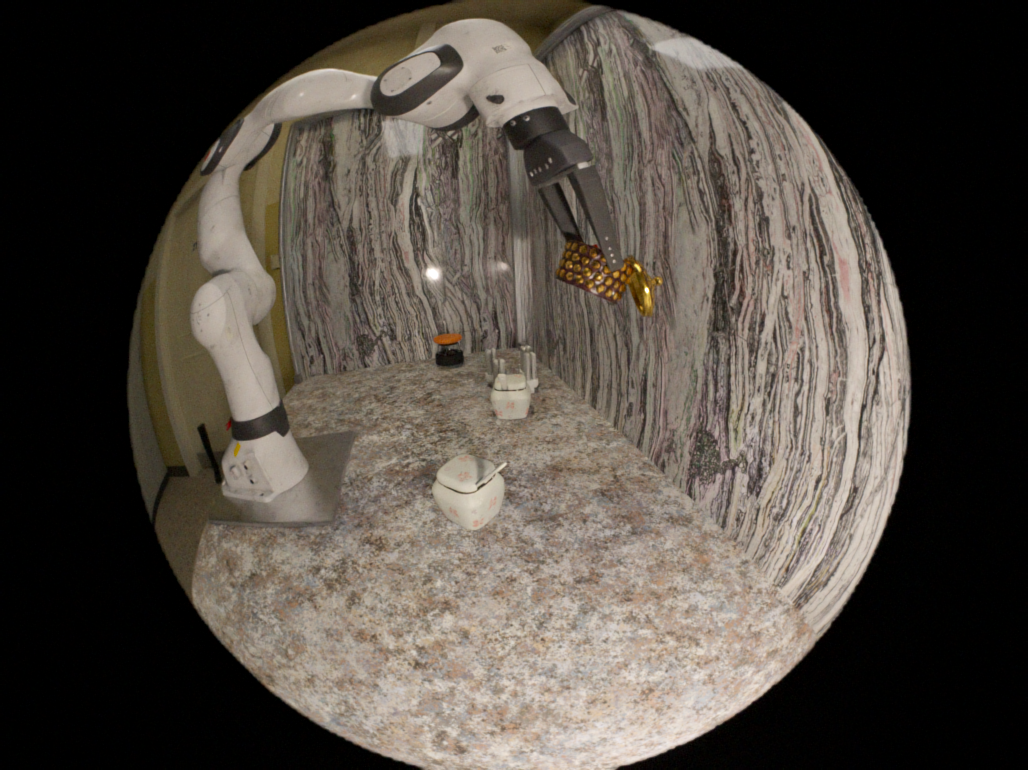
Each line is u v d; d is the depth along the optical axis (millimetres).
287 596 303
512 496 527
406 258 1077
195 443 1625
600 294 322
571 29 404
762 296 307
